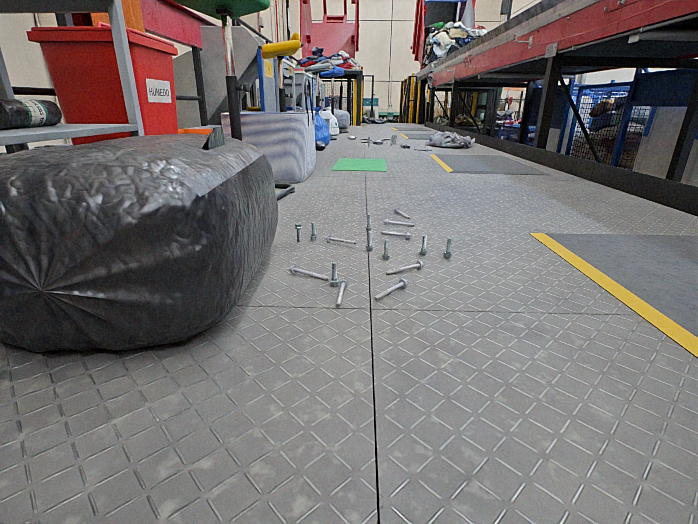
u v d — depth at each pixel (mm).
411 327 676
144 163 521
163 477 398
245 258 645
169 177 518
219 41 2685
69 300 495
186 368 564
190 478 398
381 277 872
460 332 662
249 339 636
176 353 598
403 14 13853
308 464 415
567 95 2635
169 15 2350
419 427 465
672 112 3078
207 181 556
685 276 865
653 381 546
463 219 1330
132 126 1175
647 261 947
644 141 3369
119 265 491
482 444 442
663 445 442
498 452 432
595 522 358
